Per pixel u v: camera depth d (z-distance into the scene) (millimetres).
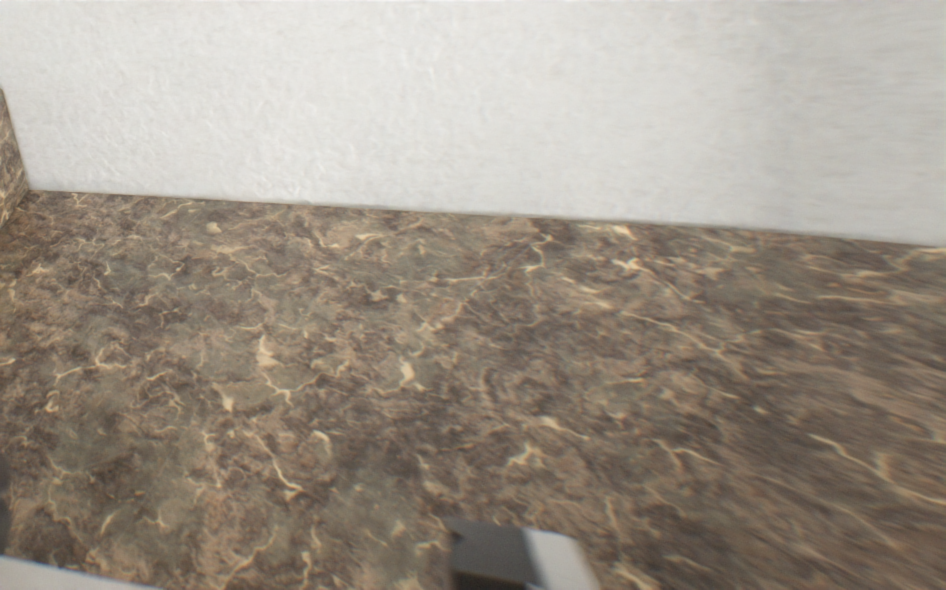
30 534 382
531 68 464
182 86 556
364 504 362
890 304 413
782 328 404
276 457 392
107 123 597
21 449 427
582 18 440
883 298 416
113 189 629
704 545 325
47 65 590
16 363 483
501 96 478
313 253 517
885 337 397
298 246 526
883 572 320
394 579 330
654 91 446
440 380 412
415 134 511
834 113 424
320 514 362
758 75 425
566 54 453
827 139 431
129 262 546
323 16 493
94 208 612
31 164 648
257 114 546
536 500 348
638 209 483
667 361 396
